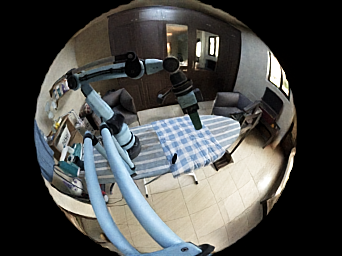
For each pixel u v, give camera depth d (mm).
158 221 54
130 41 1174
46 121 626
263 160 1177
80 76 205
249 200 787
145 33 1123
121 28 904
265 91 1304
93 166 106
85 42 1018
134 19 822
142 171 448
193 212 885
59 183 648
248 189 922
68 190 805
